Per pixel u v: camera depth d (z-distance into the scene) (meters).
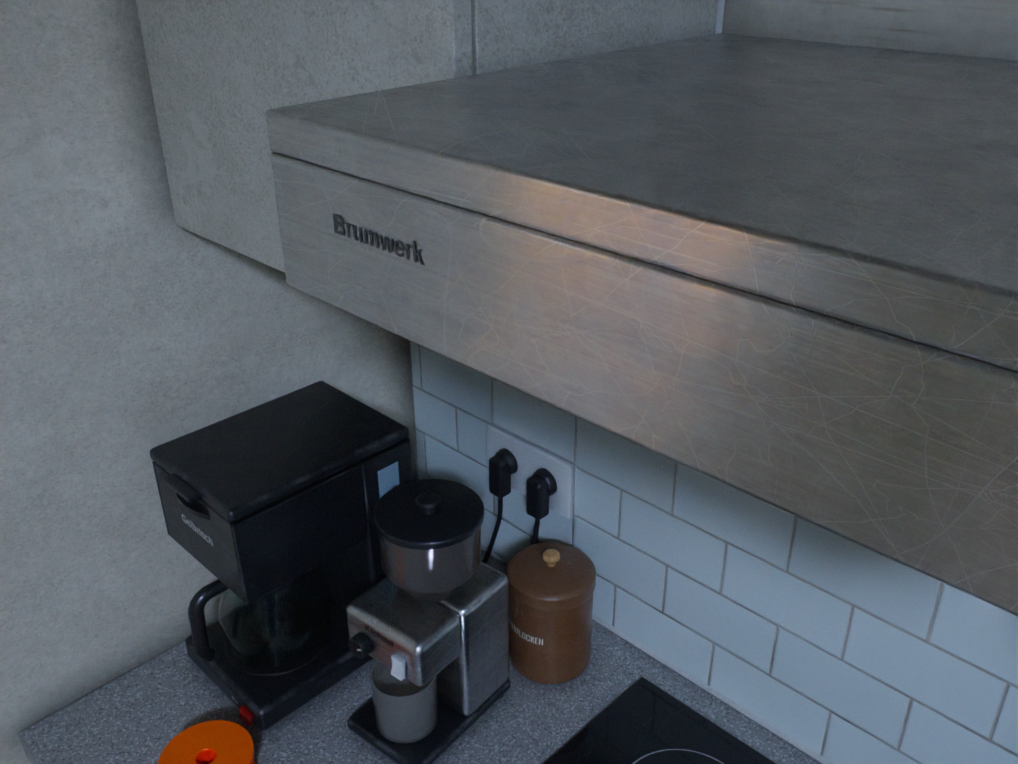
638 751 1.038
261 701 1.064
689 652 1.129
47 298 0.954
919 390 0.302
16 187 0.898
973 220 0.334
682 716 1.083
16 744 1.095
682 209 0.349
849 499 0.336
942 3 0.696
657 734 1.059
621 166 0.407
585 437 1.133
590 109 0.521
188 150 0.932
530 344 0.432
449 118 0.502
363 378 1.310
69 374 0.997
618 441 1.094
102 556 1.098
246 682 1.090
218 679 1.109
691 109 0.519
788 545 0.964
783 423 0.345
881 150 0.430
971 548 0.308
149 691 1.131
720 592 1.057
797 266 0.319
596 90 0.575
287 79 0.765
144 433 1.085
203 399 1.129
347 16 0.682
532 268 0.414
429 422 1.367
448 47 0.618
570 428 1.147
